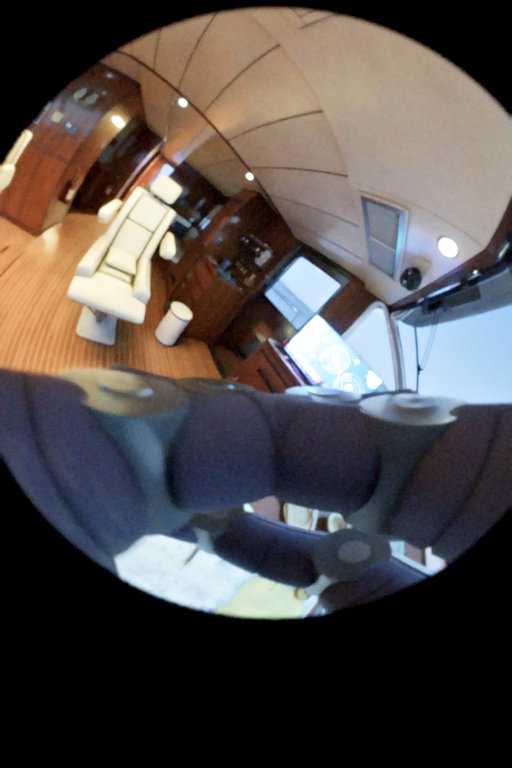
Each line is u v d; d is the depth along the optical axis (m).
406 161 0.293
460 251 0.358
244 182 2.032
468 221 0.253
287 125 0.509
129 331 1.358
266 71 0.206
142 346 1.381
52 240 0.803
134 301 0.933
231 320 2.261
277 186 1.208
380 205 0.555
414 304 0.848
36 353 0.376
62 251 0.939
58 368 0.511
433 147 0.177
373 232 0.754
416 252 0.592
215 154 1.598
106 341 1.017
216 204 3.933
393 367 1.146
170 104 0.615
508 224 0.114
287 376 1.173
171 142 1.869
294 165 0.806
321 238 1.475
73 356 0.677
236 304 2.213
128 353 1.183
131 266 0.991
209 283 1.834
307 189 0.959
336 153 0.518
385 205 0.531
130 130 1.300
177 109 0.752
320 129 0.435
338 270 1.721
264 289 2.160
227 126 0.733
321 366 1.260
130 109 0.559
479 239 0.249
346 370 1.154
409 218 0.487
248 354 1.981
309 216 1.286
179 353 1.752
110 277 0.832
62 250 0.942
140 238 1.123
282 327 1.862
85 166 0.764
